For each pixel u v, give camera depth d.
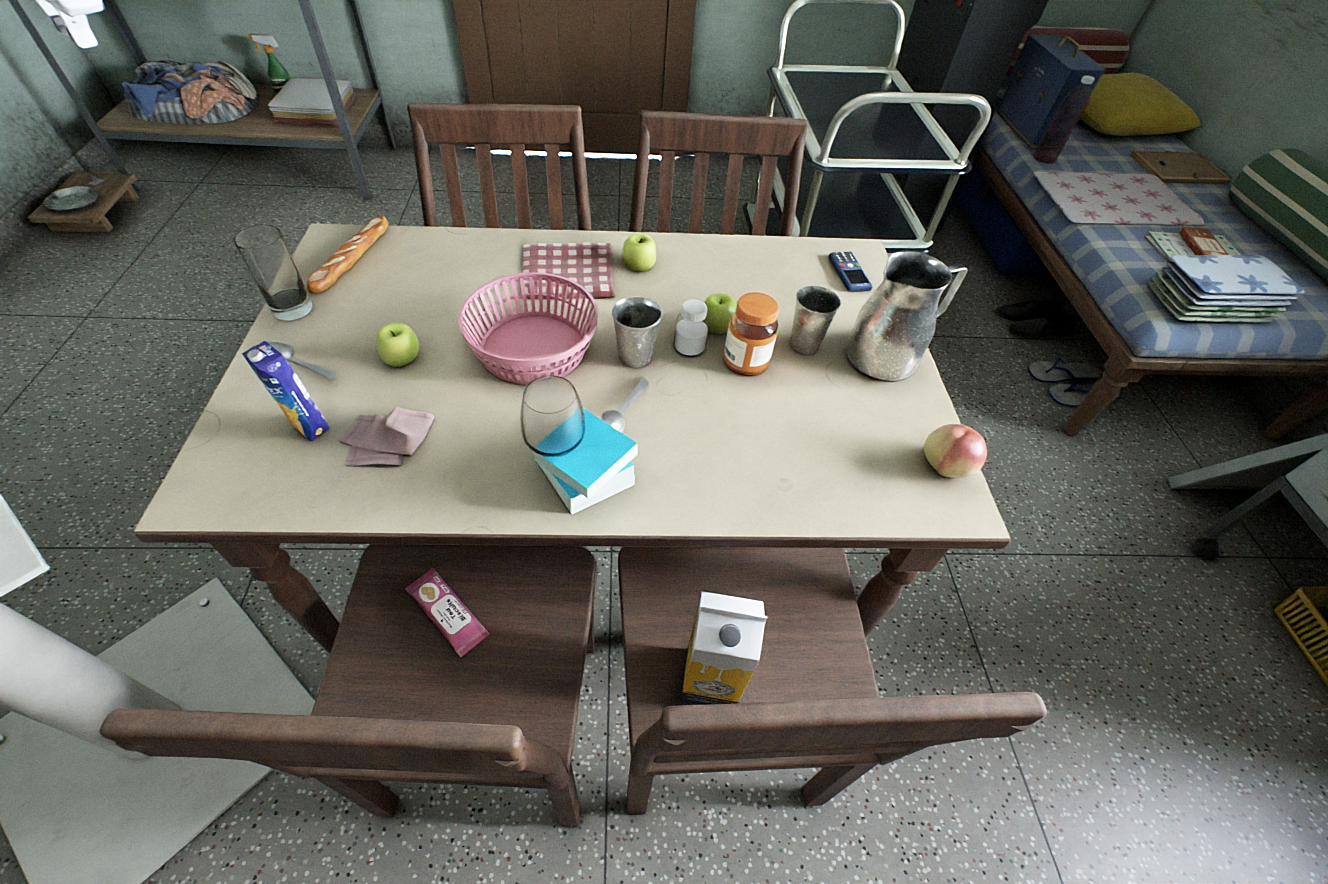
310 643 1.521
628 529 0.893
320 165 2.915
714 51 2.769
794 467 0.975
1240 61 2.282
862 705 0.626
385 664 1.064
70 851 1.240
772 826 1.323
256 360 0.845
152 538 0.865
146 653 1.479
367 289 1.199
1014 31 2.162
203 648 1.491
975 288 2.537
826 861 1.289
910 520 0.923
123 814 1.280
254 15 2.642
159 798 1.299
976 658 1.571
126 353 2.103
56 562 1.626
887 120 1.978
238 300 2.296
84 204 2.481
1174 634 1.637
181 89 2.508
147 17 2.646
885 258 1.338
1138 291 1.821
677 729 0.608
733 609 0.896
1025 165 2.291
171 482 0.908
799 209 2.112
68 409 1.943
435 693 1.038
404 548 1.203
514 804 1.327
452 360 1.089
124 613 1.549
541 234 1.337
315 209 2.687
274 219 2.627
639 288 1.236
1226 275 1.688
